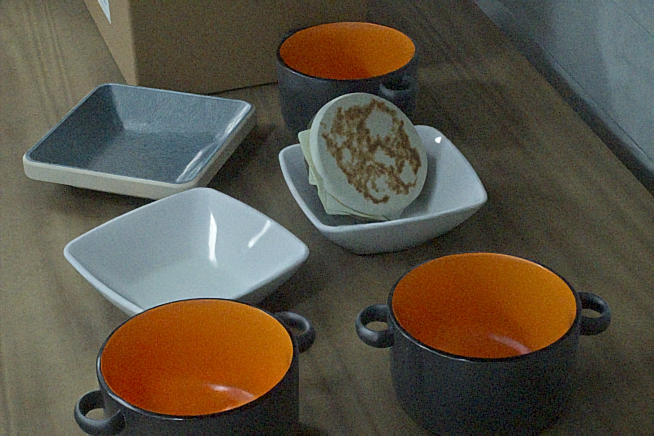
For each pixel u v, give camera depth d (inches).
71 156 46.29
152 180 43.32
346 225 43.06
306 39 48.99
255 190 45.55
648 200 44.46
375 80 45.60
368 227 40.25
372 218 42.71
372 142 43.01
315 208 42.20
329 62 49.89
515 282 36.89
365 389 36.88
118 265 40.43
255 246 40.65
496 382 33.31
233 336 35.68
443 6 57.51
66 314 40.03
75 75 52.96
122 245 40.71
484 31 55.38
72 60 54.07
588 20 50.53
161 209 41.60
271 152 47.64
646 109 47.17
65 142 46.38
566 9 52.27
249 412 31.88
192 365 36.23
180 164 46.48
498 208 44.27
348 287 40.82
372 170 42.73
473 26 55.80
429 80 51.90
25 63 53.94
